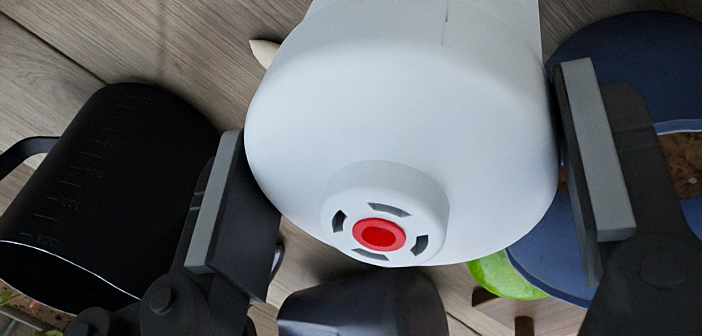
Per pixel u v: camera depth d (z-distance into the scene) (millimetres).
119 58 289
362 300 341
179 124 283
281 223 378
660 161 79
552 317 362
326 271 416
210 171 120
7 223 235
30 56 305
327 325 349
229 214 106
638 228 74
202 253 100
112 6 262
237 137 116
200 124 294
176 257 108
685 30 183
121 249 245
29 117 352
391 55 82
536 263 208
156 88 290
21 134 370
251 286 110
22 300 2083
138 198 256
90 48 289
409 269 357
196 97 298
